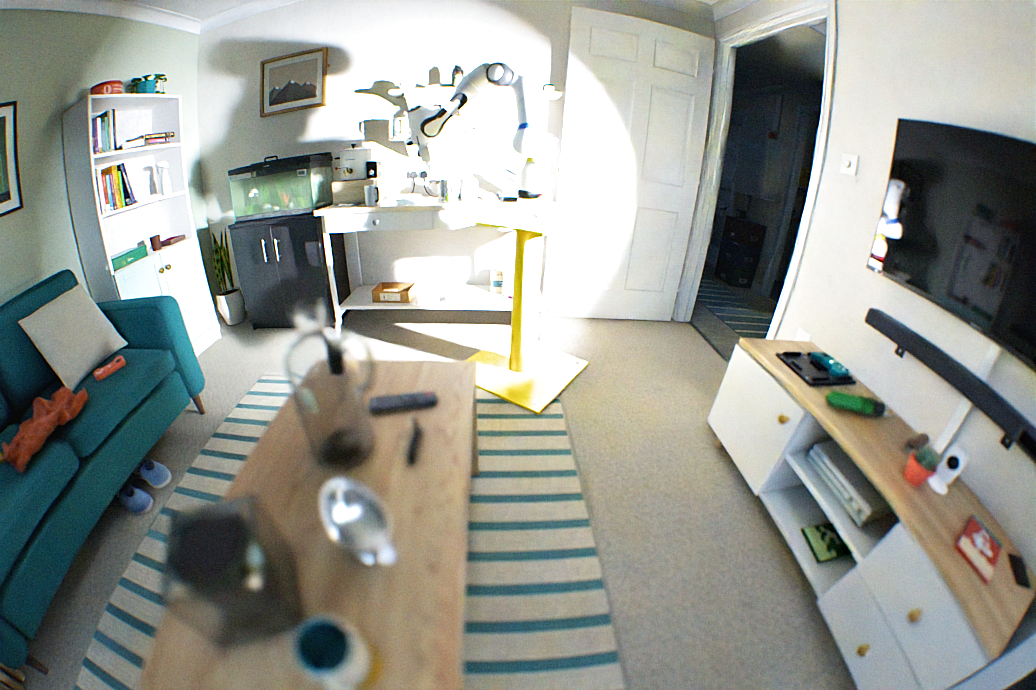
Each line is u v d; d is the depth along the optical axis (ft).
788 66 6.617
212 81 4.827
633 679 2.153
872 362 3.202
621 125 6.103
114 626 1.415
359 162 5.697
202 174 5.895
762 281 11.191
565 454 4.462
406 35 5.220
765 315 9.559
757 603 2.637
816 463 2.894
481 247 7.675
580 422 5.036
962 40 0.982
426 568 1.647
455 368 3.332
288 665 1.054
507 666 2.254
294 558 1.549
